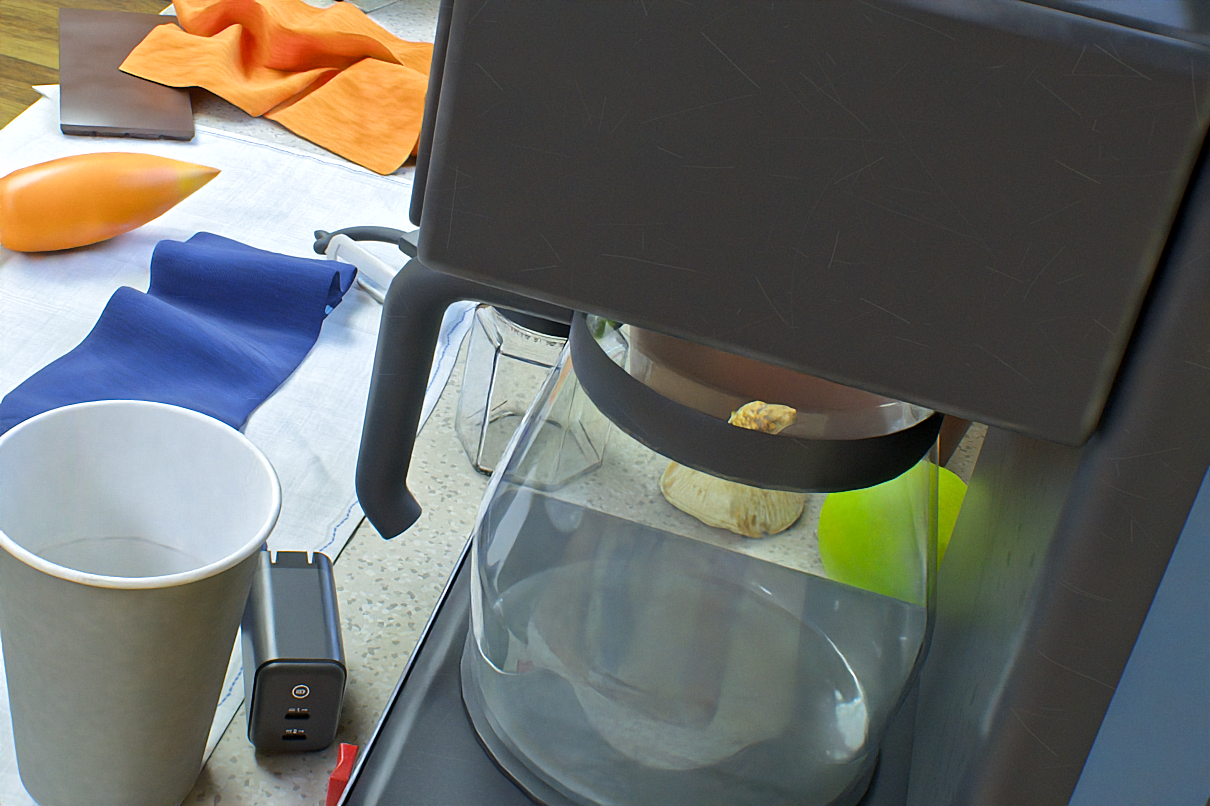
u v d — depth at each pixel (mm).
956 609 594
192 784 603
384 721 603
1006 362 424
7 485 571
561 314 556
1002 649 479
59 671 546
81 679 545
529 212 439
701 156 421
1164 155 394
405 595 708
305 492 751
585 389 535
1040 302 415
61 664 544
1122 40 387
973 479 643
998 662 480
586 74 419
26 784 590
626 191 430
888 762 611
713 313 438
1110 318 413
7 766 601
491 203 440
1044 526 466
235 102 1027
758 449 503
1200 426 419
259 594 633
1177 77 386
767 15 403
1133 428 424
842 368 435
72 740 562
